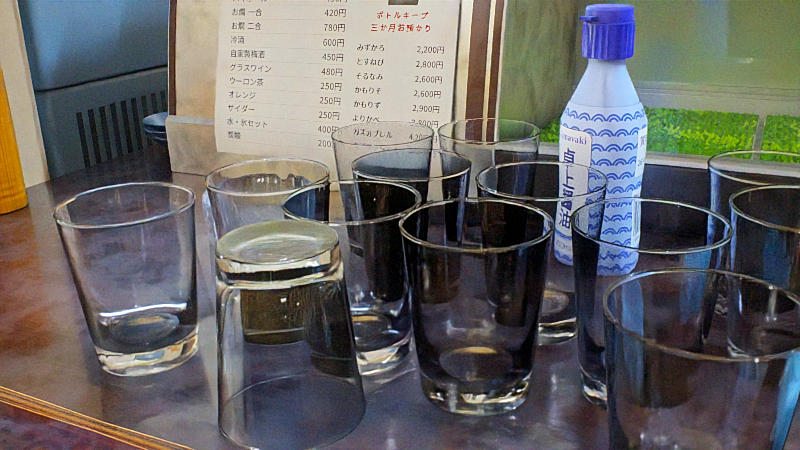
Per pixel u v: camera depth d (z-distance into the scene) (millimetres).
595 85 571
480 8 746
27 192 890
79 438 458
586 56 572
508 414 446
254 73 864
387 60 791
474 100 760
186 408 461
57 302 606
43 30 955
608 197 583
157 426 444
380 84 797
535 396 462
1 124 797
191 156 930
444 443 422
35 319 579
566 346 517
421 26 771
